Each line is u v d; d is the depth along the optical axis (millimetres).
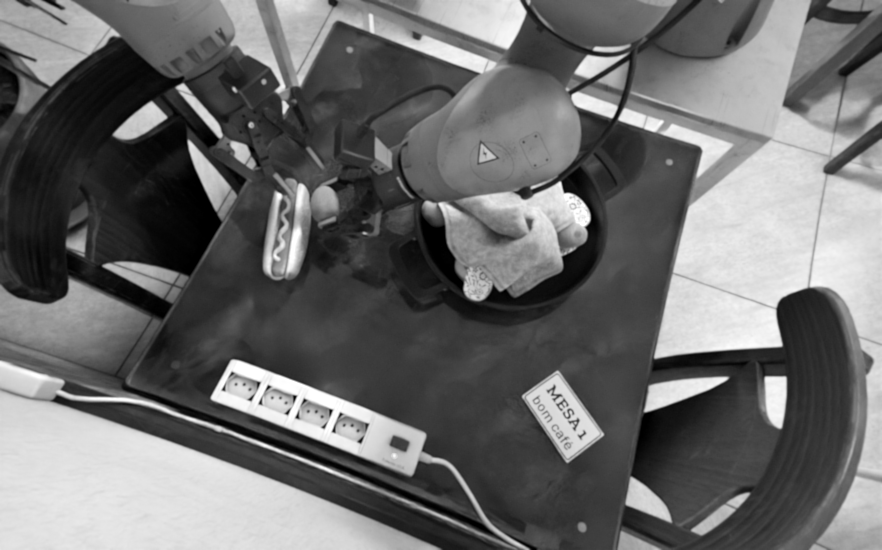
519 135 508
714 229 1729
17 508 250
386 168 620
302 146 687
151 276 1551
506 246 685
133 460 435
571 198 813
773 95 873
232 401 663
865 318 1659
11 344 1391
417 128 599
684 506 767
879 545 1454
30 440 390
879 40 1827
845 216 1773
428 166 581
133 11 520
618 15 422
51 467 335
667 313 1622
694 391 1547
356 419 665
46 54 1769
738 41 885
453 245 709
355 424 670
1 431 391
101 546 235
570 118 510
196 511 344
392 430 664
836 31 2024
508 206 724
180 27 537
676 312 1625
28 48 1771
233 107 599
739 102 865
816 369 717
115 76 776
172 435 611
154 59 558
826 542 1445
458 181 574
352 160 584
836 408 677
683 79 874
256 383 672
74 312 1505
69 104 743
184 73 570
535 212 725
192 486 413
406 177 624
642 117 1859
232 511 378
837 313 703
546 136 506
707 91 869
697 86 871
